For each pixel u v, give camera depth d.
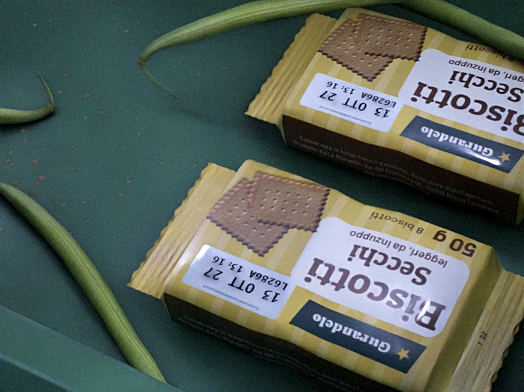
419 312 0.341
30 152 0.427
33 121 0.436
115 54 0.453
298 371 0.362
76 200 0.412
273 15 0.414
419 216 0.392
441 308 0.341
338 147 0.395
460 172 0.374
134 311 0.381
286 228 0.364
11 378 0.211
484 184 0.371
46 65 0.453
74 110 0.438
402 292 0.346
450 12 0.411
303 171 0.409
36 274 0.394
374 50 0.406
